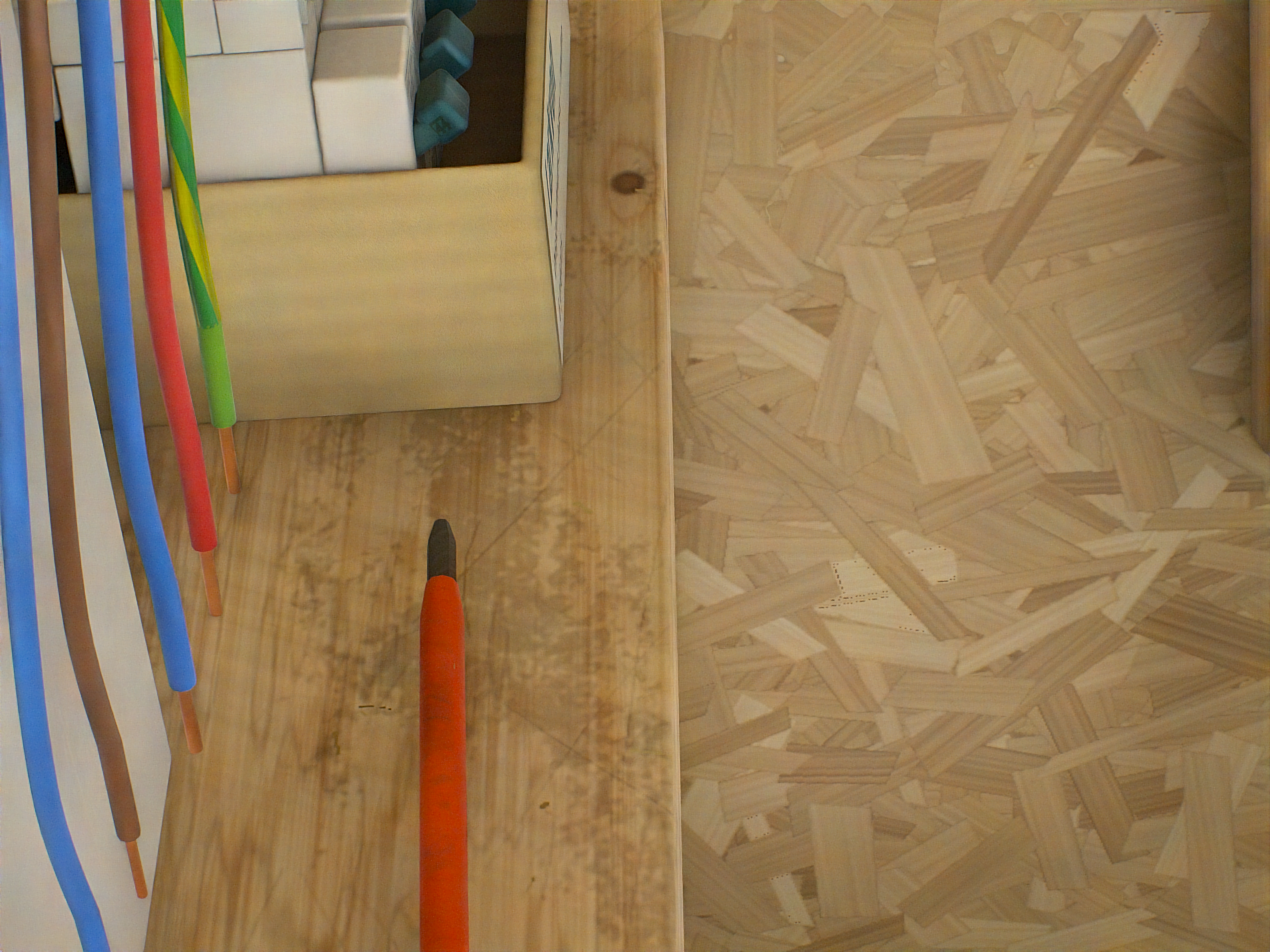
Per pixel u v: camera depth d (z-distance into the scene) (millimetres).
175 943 484
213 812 506
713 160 768
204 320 415
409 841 498
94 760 426
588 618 536
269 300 567
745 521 837
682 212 777
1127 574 849
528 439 574
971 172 771
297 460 574
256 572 551
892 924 930
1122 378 809
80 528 426
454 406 582
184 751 517
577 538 552
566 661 528
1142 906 927
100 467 441
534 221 558
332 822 502
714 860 913
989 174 771
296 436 580
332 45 552
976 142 766
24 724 316
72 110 546
